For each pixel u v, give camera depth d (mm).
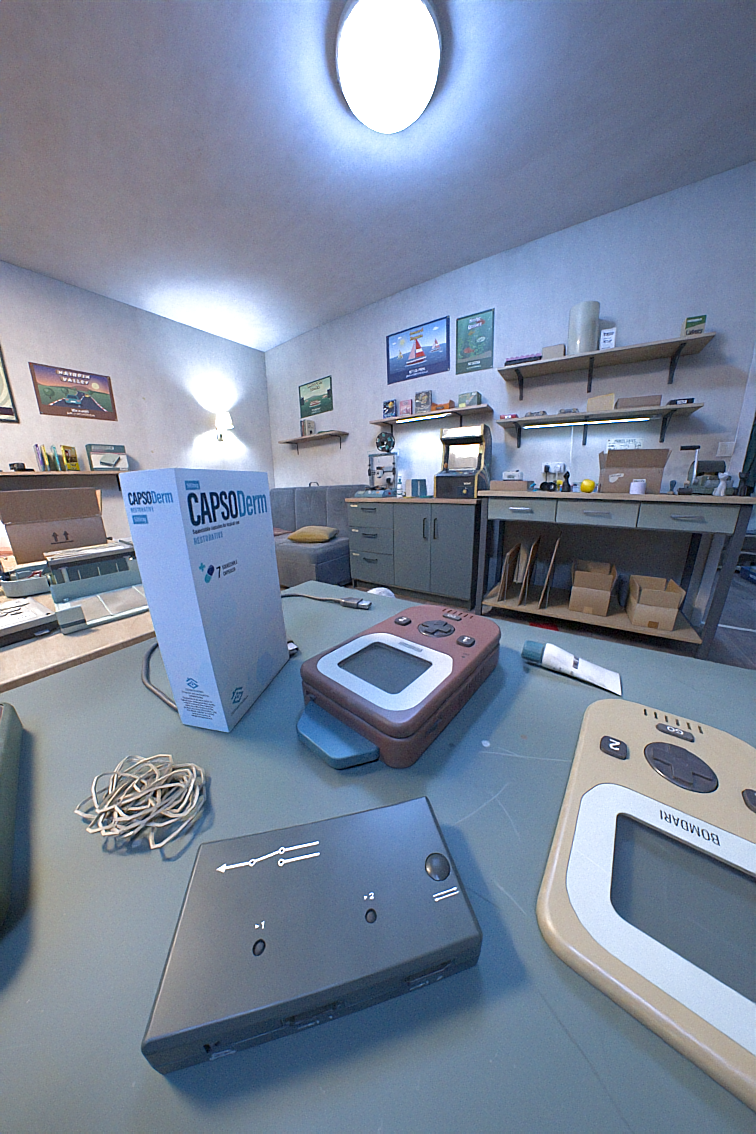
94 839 110
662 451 1336
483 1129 53
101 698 197
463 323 2142
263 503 206
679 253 1424
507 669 227
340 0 782
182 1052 57
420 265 2028
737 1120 50
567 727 166
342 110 1079
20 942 79
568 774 137
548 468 2032
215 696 163
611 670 216
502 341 2036
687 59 884
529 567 1825
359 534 2569
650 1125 51
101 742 159
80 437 2158
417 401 2431
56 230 1509
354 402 2855
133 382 2385
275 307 2489
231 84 974
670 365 1570
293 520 3425
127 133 1098
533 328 1909
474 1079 59
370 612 342
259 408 3438
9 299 1721
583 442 1921
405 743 141
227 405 3114
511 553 1937
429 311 2254
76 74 898
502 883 97
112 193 1345
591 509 1517
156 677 222
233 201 1461
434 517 2152
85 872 99
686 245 1401
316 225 1655
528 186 1407
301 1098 57
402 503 2268
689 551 1688
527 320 1915
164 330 2500
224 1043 60
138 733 167
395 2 759
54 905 89
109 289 2048
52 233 1525
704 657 1368
